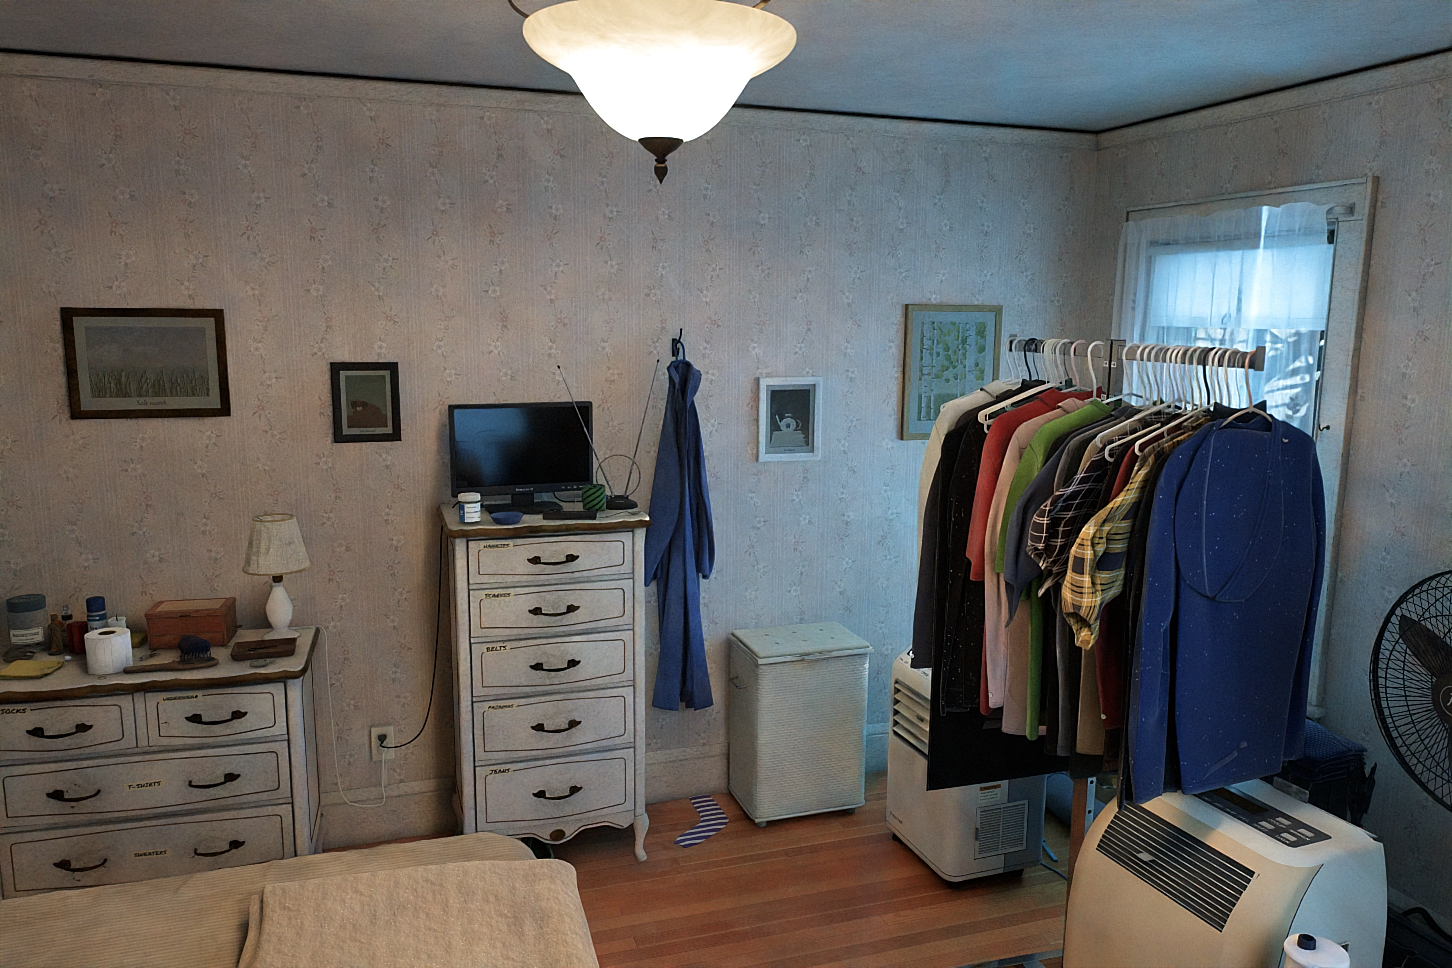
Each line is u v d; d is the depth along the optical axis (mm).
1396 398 2937
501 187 3401
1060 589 2251
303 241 3242
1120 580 2018
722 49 1517
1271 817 2103
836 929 3114
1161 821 2170
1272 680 2184
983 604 2742
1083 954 2250
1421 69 2808
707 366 3717
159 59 3030
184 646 3033
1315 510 2185
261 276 3221
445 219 3363
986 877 3410
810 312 3807
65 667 2954
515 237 3440
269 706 2982
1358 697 3093
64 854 2896
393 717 3564
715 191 3626
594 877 3385
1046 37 2684
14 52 2931
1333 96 3071
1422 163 2834
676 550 3647
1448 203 2772
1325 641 3172
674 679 3685
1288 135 3238
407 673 3555
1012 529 2269
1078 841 2622
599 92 1575
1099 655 2127
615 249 3549
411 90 3250
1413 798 2942
